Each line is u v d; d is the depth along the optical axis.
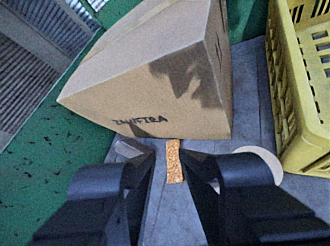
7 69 2.894
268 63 0.326
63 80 0.406
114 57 0.233
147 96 0.214
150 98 0.217
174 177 0.316
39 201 0.356
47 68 3.465
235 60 0.418
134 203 0.077
